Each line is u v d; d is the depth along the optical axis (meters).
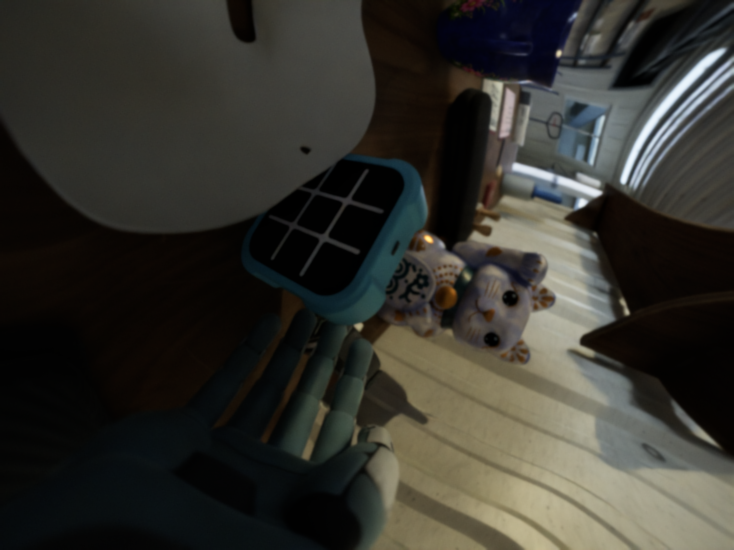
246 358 0.123
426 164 0.299
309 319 0.143
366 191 0.116
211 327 0.138
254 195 0.096
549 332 0.431
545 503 0.191
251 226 0.137
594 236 0.876
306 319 0.143
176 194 0.075
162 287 0.107
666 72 2.451
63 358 0.064
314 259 0.112
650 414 0.266
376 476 0.061
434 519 0.192
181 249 0.110
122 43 0.056
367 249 0.105
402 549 0.165
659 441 0.234
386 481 0.063
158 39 0.062
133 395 0.103
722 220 1.247
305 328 0.143
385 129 0.207
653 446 0.234
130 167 0.063
